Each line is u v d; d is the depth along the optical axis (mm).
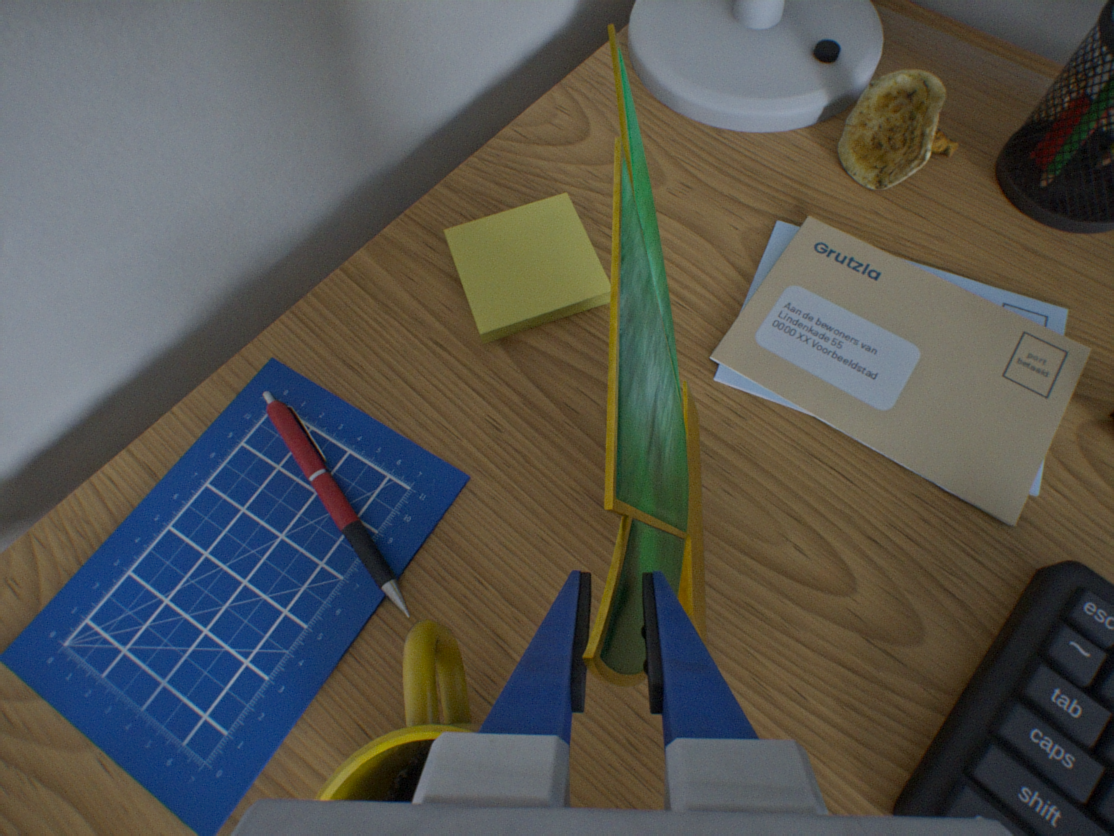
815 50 406
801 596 289
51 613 294
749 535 301
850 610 285
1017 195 371
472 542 305
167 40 284
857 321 343
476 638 286
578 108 424
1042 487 306
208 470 321
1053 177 349
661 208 386
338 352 351
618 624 111
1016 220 373
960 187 385
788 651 279
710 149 405
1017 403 320
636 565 131
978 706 253
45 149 272
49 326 317
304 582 296
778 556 297
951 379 327
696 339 347
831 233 368
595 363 343
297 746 270
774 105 397
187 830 258
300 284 430
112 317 340
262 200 369
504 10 429
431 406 335
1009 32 487
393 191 447
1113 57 298
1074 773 237
